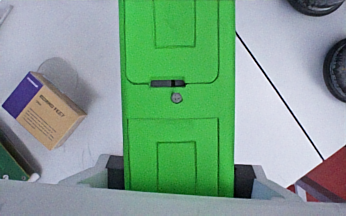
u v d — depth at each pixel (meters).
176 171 0.157
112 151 0.468
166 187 0.159
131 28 0.149
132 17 0.149
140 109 0.155
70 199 0.127
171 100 0.155
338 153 1.360
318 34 0.459
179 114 0.155
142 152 0.157
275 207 0.130
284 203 0.134
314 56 0.460
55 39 0.465
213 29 0.148
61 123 0.428
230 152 0.158
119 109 0.467
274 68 0.462
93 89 0.466
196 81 0.151
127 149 0.159
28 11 0.465
